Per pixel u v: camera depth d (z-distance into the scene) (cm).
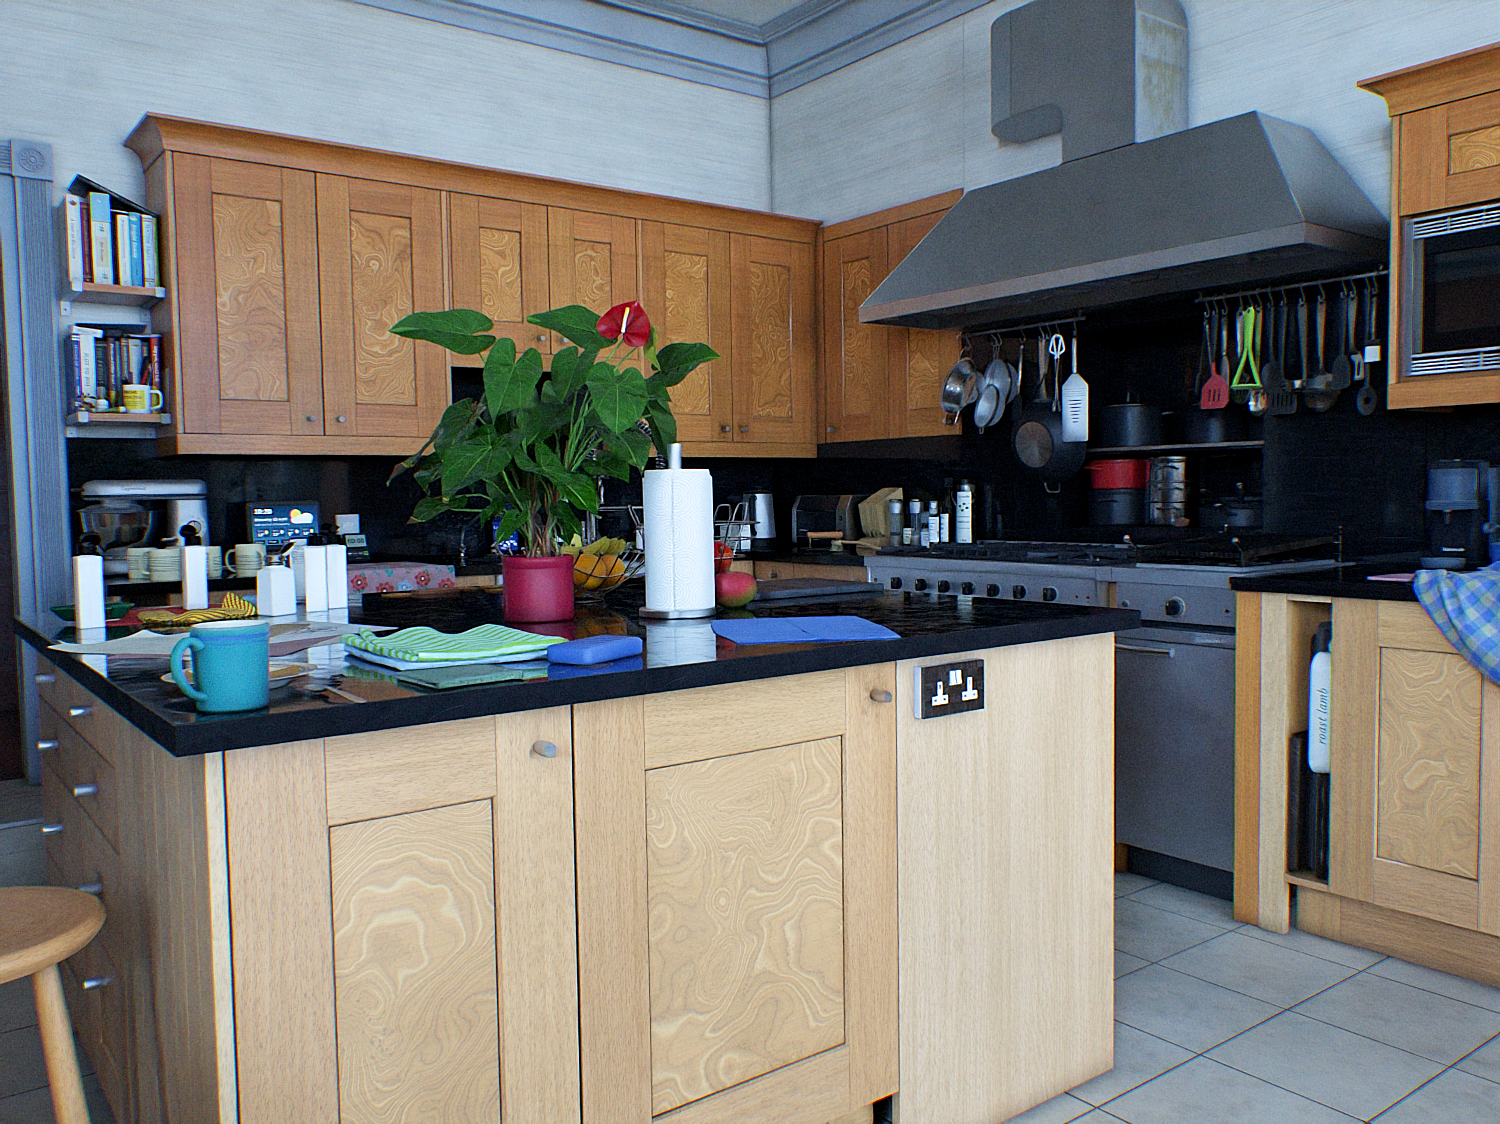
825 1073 189.9
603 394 210.8
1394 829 281.3
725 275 509.2
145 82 403.8
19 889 157.8
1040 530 444.0
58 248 390.3
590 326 251.5
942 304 404.2
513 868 155.7
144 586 349.0
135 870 170.0
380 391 422.3
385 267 421.7
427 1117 150.6
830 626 207.7
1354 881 288.7
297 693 146.6
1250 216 318.4
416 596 286.5
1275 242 309.9
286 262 400.7
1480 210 290.2
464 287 438.9
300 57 433.9
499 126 481.3
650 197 479.9
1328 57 352.9
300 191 402.6
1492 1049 241.3
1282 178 317.6
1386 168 341.2
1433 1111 217.9
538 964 158.4
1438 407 322.7
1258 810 308.2
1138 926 311.6
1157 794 339.0
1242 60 374.3
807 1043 188.4
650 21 512.9
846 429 527.4
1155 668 337.6
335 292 410.8
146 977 167.1
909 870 199.6
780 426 530.2
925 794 201.2
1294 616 301.9
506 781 154.6
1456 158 294.1
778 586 278.3
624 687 160.7
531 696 152.4
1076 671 224.3
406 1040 148.5
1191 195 340.0
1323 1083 228.7
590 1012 163.5
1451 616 262.3
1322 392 350.8
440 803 149.3
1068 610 230.7
